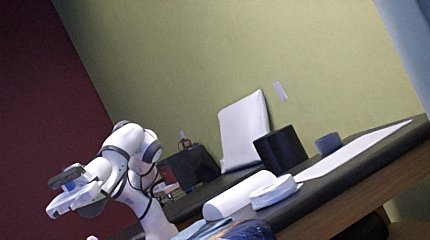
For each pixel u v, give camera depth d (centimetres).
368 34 290.7
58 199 217.4
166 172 487.3
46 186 637.0
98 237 646.0
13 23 655.6
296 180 246.7
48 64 660.7
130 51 545.3
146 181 287.7
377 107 306.6
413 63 198.7
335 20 305.8
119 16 533.1
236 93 418.7
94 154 660.3
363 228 268.4
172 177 485.7
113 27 555.2
